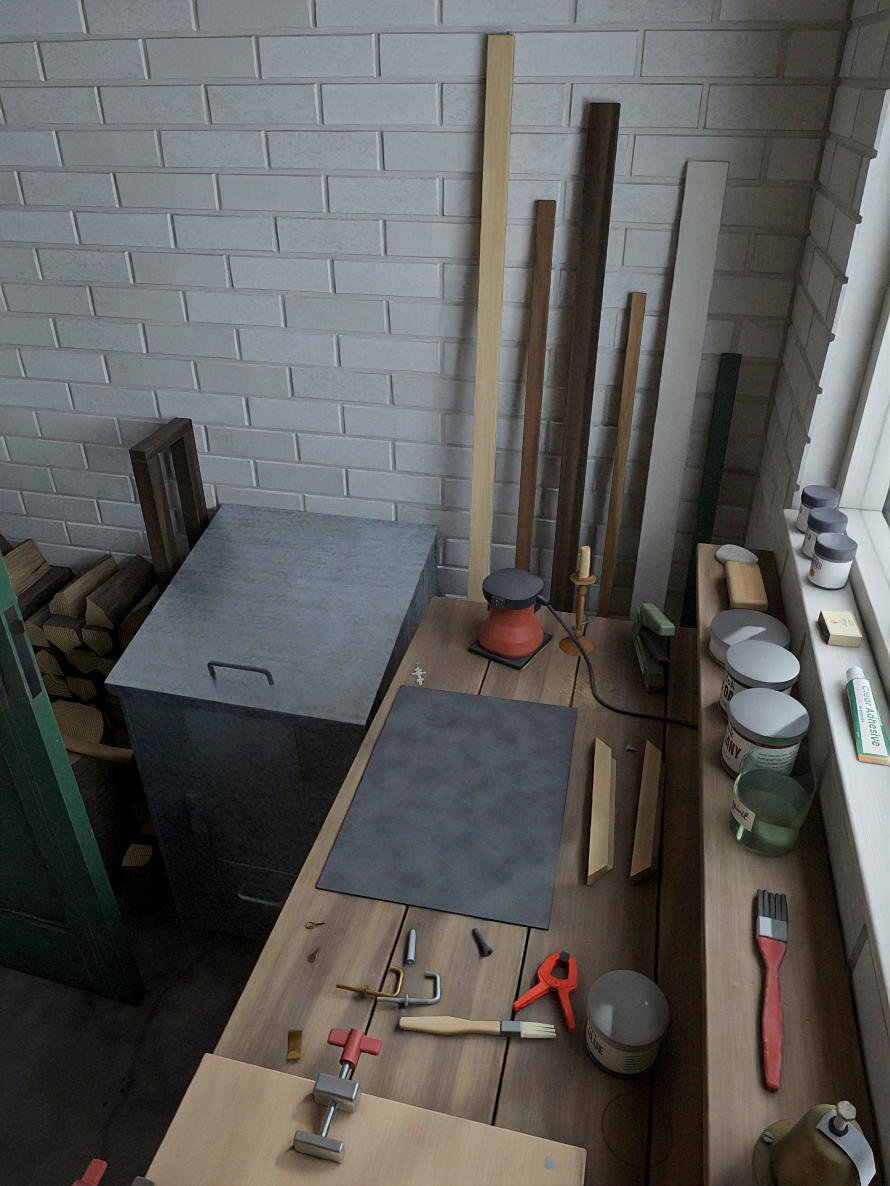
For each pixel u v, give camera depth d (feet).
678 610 6.130
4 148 5.527
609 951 3.052
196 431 6.316
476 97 4.726
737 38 4.300
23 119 5.396
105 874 5.346
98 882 5.284
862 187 3.453
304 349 5.768
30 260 5.907
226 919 6.323
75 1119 5.313
